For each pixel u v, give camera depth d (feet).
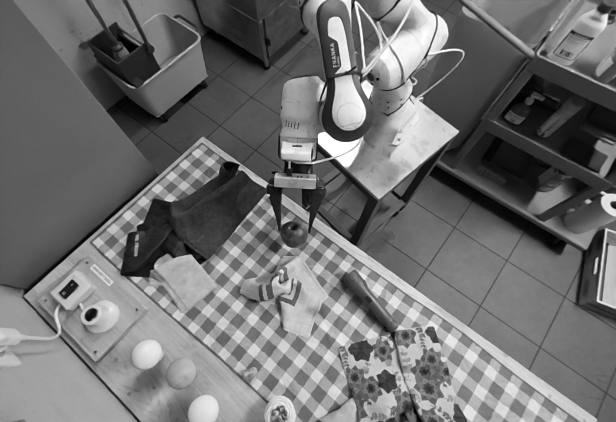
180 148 6.855
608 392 5.114
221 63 7.761
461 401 2.488
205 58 7.823
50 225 2.750
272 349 2.628
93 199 2.942
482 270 5.836
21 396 1.849
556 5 4.496
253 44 7.031
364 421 2.383
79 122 2.420
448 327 2.686
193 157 3.324
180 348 2.638
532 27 4.853
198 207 2.941
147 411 2.475
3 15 1.754
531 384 2.534
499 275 5.802
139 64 5.867
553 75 3.847
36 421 1.773
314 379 2.545
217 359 2.605
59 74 2.130
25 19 1.836
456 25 4.283
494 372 2.562
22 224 2.546
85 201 2.886
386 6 2.617
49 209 2.653
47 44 1.984
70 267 2.898
